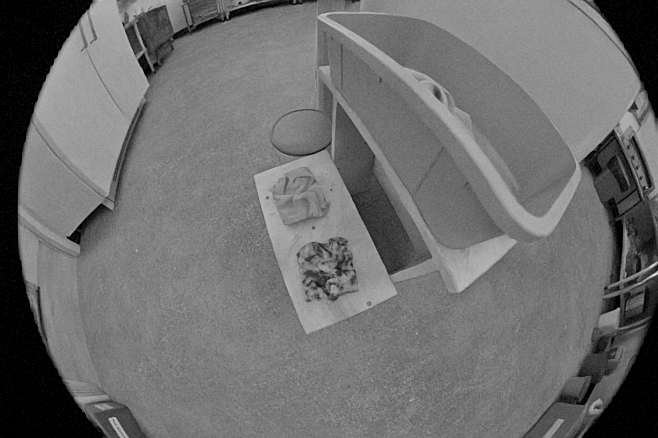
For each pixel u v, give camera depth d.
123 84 0.585
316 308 0.383
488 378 0.494
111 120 0.537
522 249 0.725
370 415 0.456
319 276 0.395
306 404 0.465
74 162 0.269
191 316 0.542
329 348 0.556
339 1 0.339
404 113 0.153
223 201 0.727
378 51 0.136
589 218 0.877
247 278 0.624
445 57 0.250
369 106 0.205
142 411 0.251
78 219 0.431
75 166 0.281
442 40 0.234
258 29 1.583
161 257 0.610
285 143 0.575
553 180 0.156
